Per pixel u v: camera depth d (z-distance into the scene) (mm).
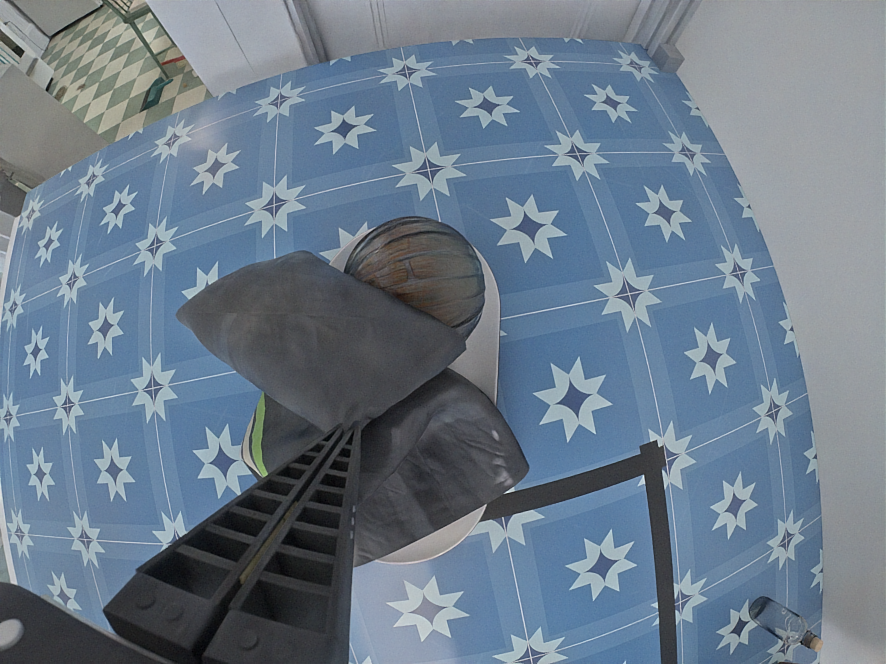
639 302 363
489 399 298
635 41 589
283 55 459
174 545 63
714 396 345
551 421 337
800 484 323
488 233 373
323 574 74
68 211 375
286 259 236
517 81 422
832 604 269
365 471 260
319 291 199
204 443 321
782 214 346
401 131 398
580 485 325
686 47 401
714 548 309
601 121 413
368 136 396
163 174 386
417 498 298
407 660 282
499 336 323
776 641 277
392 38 577
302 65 493
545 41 446
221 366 338
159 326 344
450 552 310
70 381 324
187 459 316
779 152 320
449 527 299
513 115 408
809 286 327
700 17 347
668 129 418
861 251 245
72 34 1659
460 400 289
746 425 339
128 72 1482
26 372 322
